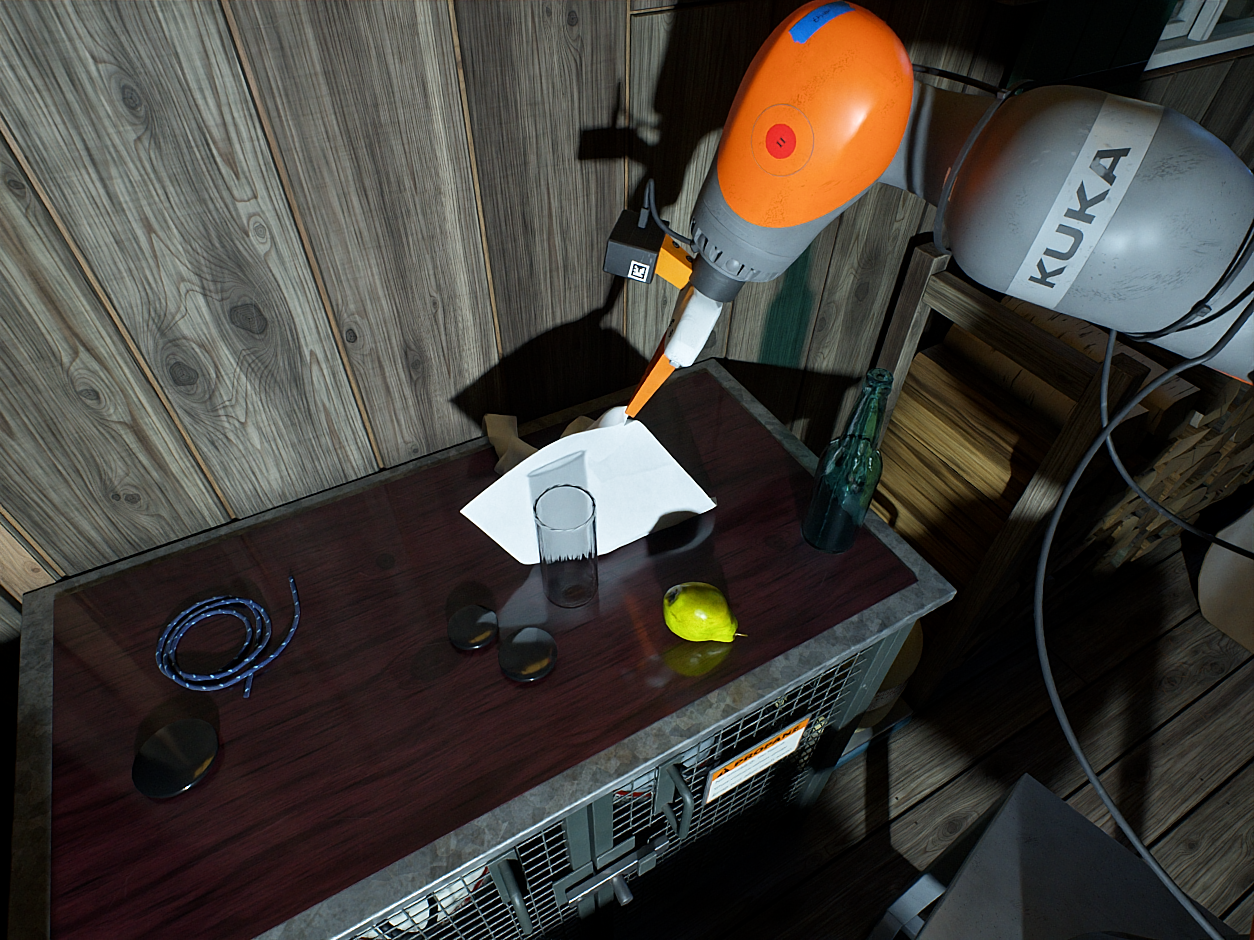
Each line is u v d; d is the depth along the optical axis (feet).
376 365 2.824
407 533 2.903
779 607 2.671
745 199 1.800
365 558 2.811
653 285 3.268
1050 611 5.604
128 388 2.416
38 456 2.414
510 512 2.589
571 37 2.391
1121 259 1.442
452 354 2.969
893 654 3.129
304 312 2.543
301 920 1.956
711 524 2.953
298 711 2.365
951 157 1.754
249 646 2.533
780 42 1.587
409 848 2.076
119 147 1.981
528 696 2.411
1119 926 2.451
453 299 2.806
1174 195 1.368
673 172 2.930
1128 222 1.402
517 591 2.709
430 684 2.438
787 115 1.624
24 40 1.754
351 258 2.502
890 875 4.582
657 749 2.299
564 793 2.200
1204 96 4.527
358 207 2.403
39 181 1.947
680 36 2.574
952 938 2.421
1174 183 1.366
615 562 2.810
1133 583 6.213
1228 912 4.485
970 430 4.239
